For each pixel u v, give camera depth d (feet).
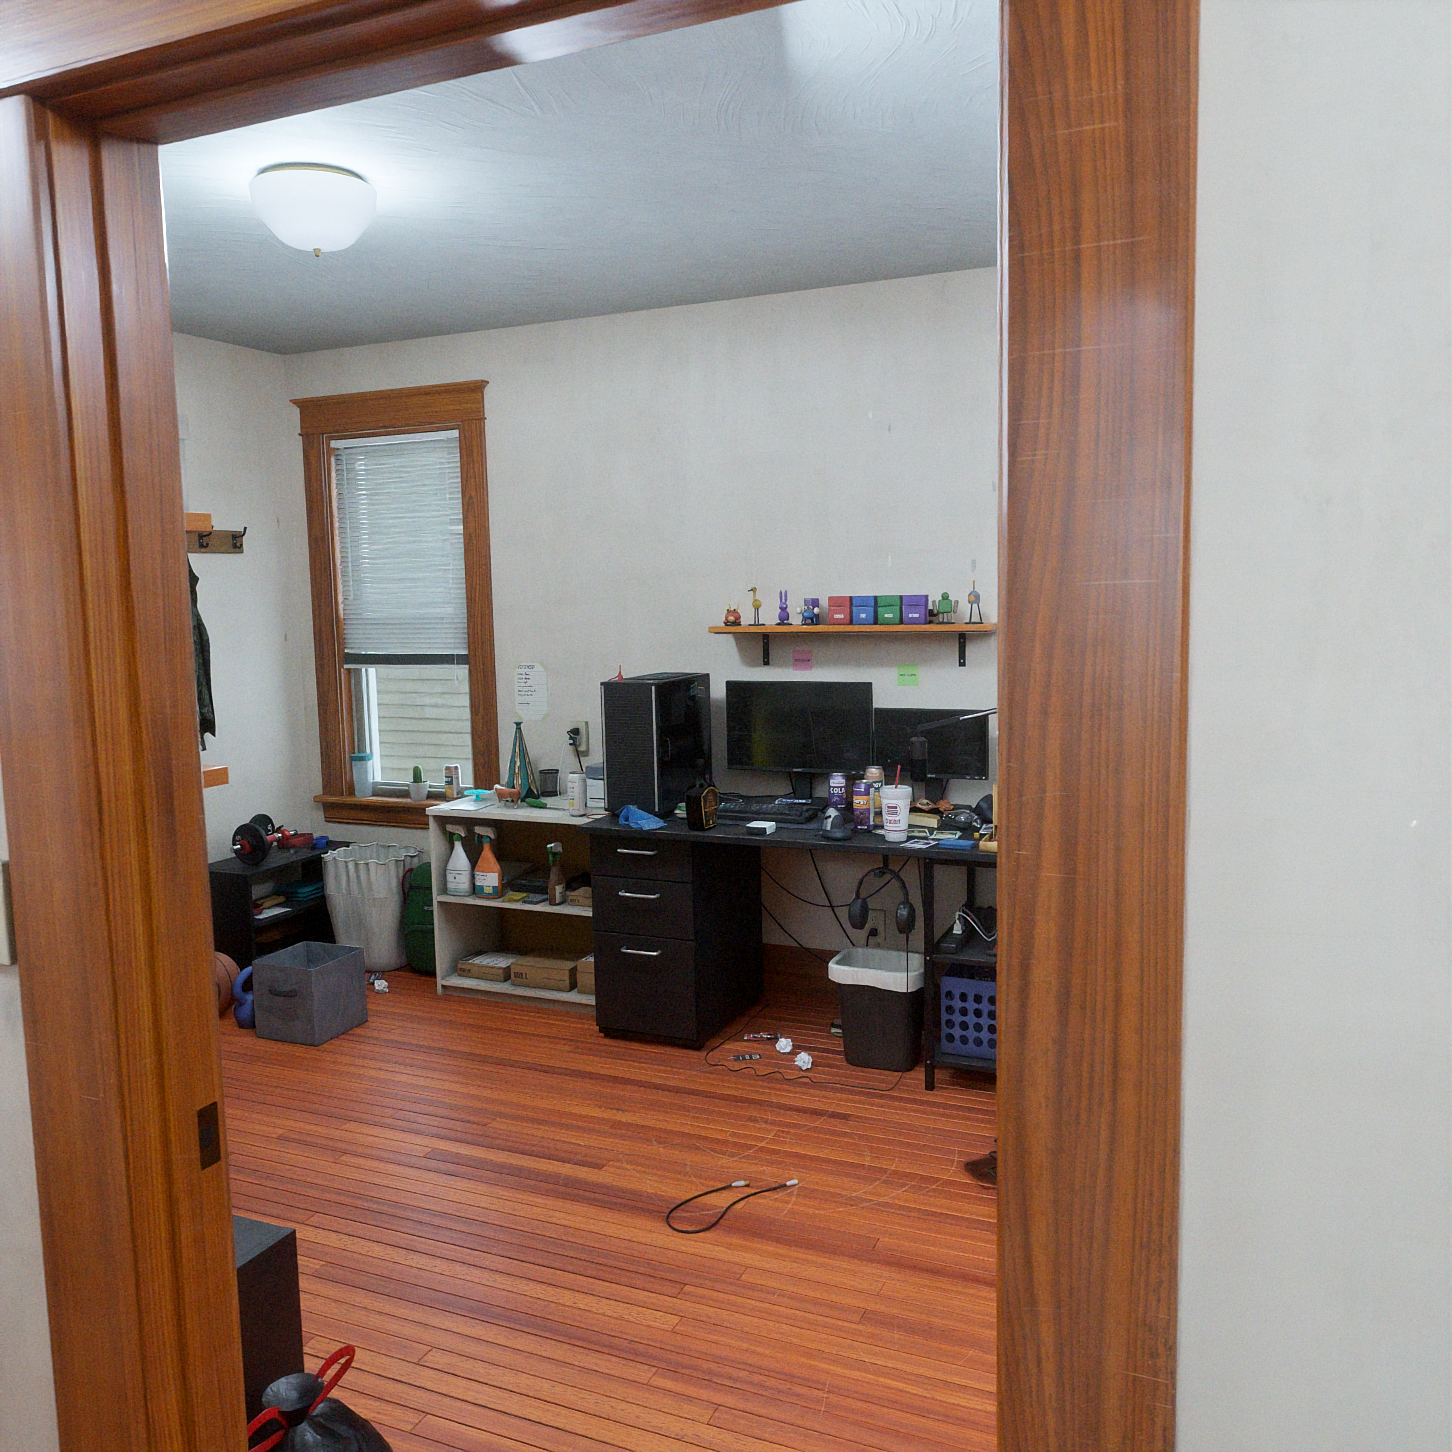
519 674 16.258
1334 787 2.586
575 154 9.528
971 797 13.981
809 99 8.547
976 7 7.226
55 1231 4.333
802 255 12.633
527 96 8.382
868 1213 9.870
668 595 15.256
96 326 4.035
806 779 14.403
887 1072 12.684
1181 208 2.530
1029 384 2.689
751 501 14.678
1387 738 2.536
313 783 17.900
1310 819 2.612
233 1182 10.637
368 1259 9.361
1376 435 2.486
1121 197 2.574
